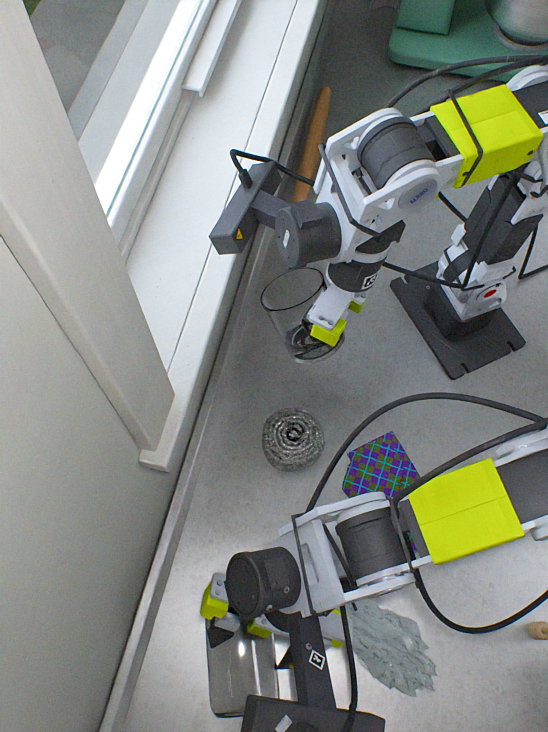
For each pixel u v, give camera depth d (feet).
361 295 2.192
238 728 2.326
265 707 1.647
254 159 2.179
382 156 1.735
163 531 2.431
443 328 2.949
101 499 1.671
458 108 1.783
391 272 3.164
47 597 1.446
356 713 1.766
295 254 1.905
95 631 1.888
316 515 1.755
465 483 1.702
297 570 1.826
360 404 2.865
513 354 2.976
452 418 2.839
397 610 2.499
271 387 2.898
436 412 2.851
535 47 3.649
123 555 2.008
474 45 3.686
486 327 3.001
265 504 2.672
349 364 2.949
